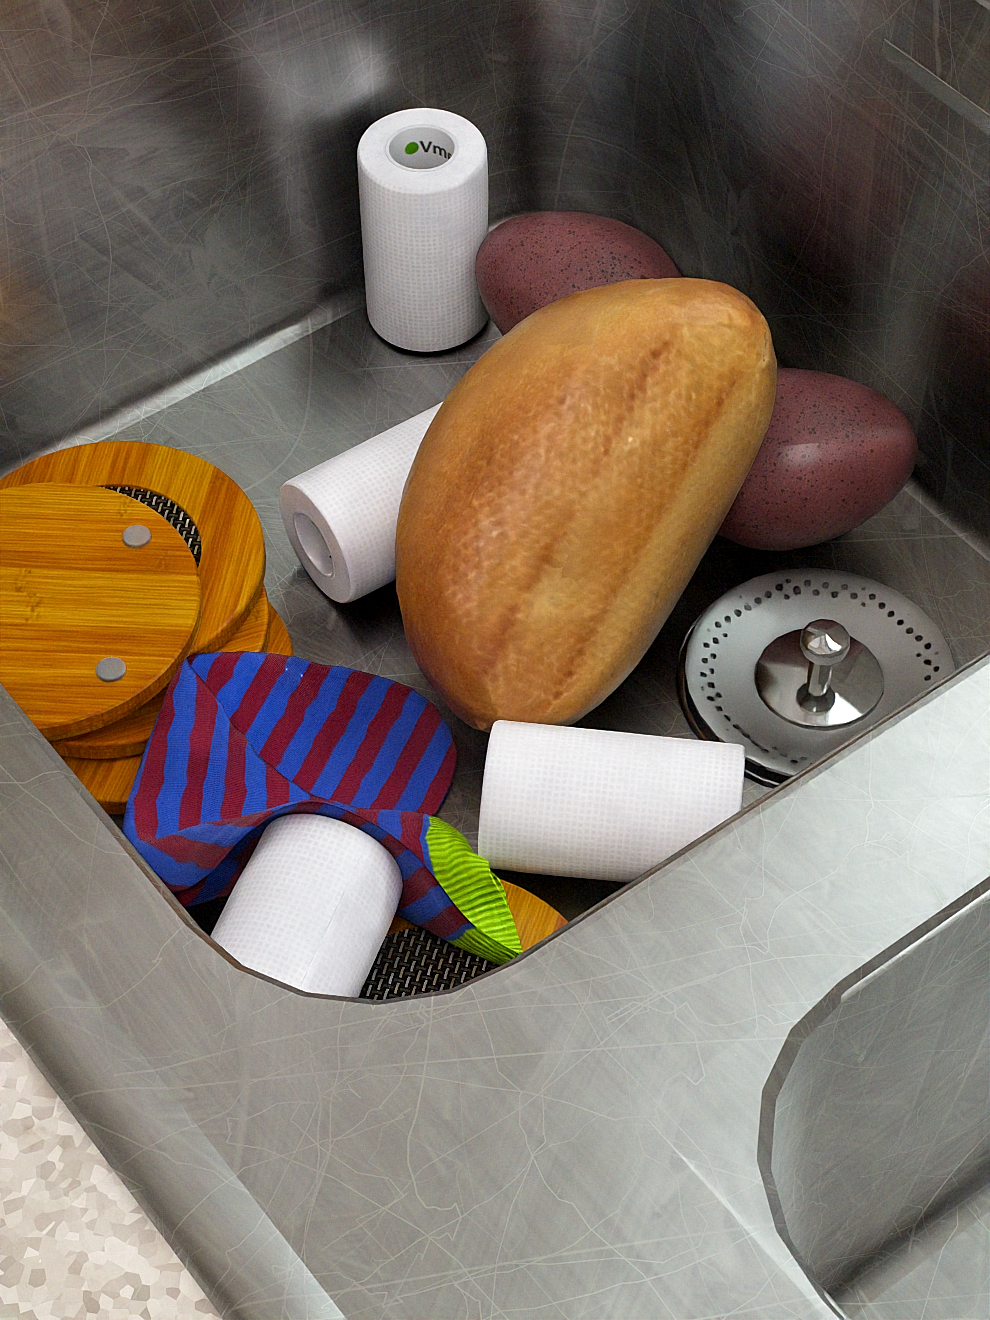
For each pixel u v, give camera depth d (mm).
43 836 545
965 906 537
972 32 742
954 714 566
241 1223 487
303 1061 511
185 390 885
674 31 859
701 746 737
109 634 770
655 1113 503
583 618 751
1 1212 492
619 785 726
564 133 915
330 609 824
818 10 793
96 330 848
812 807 550
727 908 534
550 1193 492
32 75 769
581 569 746
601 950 527
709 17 840
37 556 789
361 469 802
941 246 796
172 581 783
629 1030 515
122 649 766
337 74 847
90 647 766
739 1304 478
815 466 793
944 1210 630
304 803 700
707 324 737
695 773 727
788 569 827
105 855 542
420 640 753
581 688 759
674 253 917
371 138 855
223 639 785
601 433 739
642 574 755
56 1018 515
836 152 817
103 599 778
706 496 758
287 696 786
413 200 841
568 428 737
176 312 866
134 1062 510
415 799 773
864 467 795
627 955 526
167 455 828
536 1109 504
